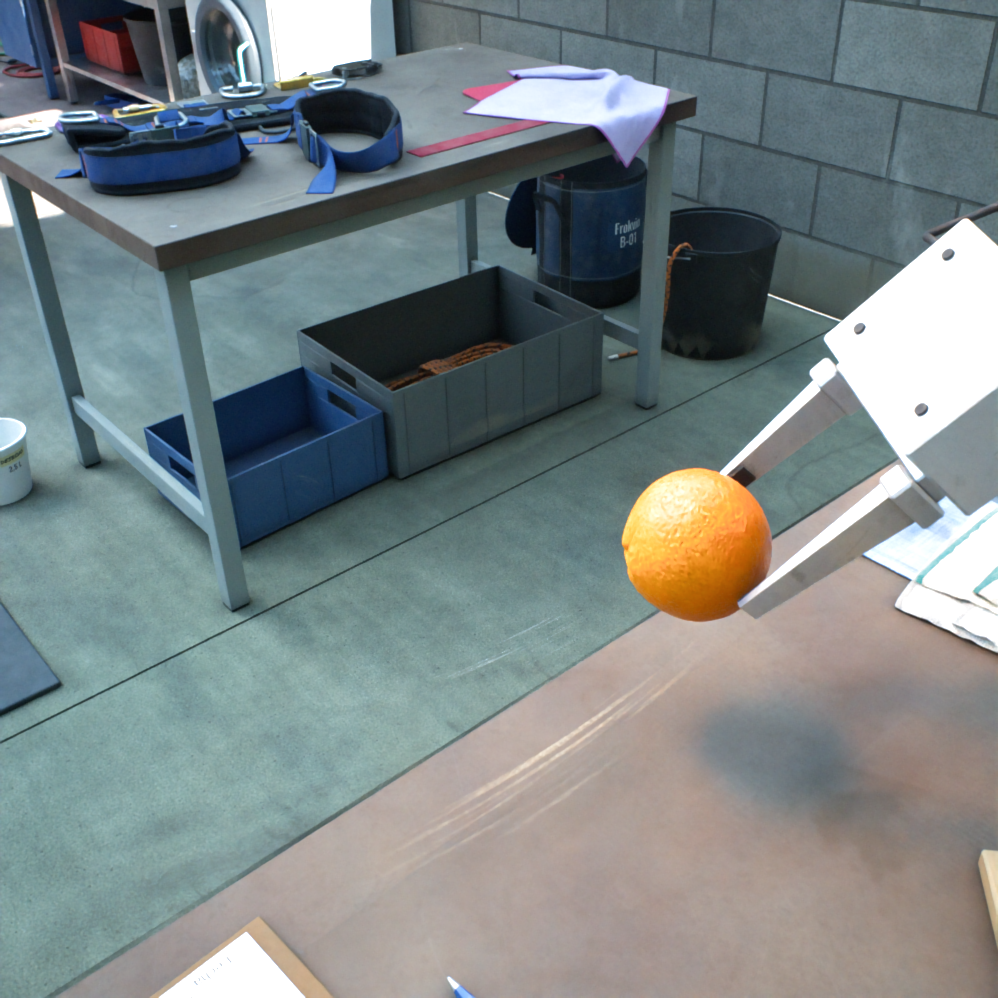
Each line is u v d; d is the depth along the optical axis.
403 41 4.036
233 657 1.928
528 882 0.524
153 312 3.162
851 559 0.509
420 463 2.397
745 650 0.656
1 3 5.213
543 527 2.234
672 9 3.056
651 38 3.150
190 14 4.012
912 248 2.763
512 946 0.496
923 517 0.488
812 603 0.691
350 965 0.490
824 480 2.354
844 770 0.577
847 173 2.826
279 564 2.150
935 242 0.558
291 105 2.145
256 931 0.501
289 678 1.881
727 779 0.574
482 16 3.660
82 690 1.868
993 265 0.484
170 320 1.712
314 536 2.226
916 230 2.737
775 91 2.900
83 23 4.925
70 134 1.960
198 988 0.477
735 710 0.615
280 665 1.909
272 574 2.124
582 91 2.256
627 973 0.484
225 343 2.981
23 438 2.311
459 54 2.596
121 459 2.491
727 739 0.597
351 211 1.795
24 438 2.316
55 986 1.414
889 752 0.587
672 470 2.401
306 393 2.520
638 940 0.497
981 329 0.471
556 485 2.362
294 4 3.650
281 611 2.030
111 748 1.756
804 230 2.993
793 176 2.955
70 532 2.257
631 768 0.582
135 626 2.004
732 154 3.083
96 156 1.758
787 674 0.638
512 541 2.196
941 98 2.562
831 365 0.550
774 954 0.490
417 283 3.294
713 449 2.469
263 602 2.054
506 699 1.827
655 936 0.498
